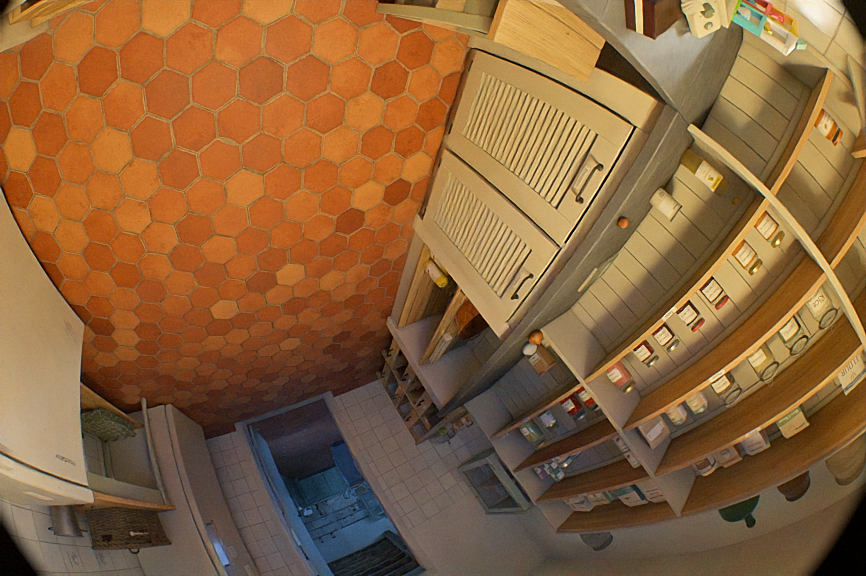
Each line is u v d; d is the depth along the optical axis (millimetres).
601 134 684
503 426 1944
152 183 712
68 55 236
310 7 628
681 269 917
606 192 744
